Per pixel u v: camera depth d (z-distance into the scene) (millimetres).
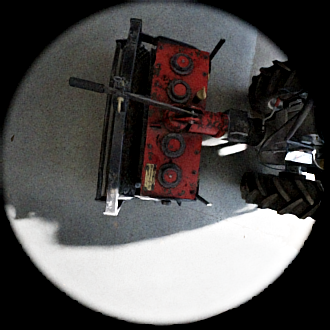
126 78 587
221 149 979
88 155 872
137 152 788
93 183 881
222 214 996
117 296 922
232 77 974
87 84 382
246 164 1007
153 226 937
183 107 560
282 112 530
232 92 977
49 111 830
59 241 862
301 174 666
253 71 995
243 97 989
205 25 937
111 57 866
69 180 861
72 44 828
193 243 977
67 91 840
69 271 874
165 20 900
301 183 522
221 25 953
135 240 925
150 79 738
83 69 847
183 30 918
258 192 680
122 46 774
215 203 986
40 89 815
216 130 636
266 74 651
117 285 919
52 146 841
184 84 622
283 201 577
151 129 637
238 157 997
